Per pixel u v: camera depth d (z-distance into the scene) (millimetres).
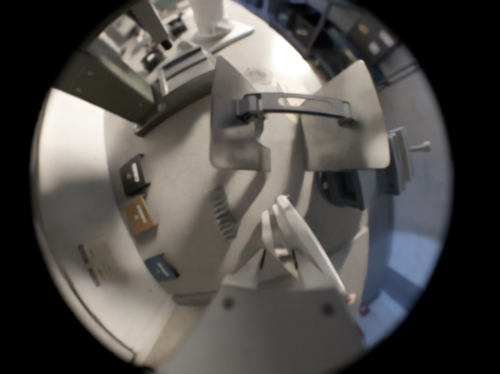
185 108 210
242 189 213
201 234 222
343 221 206
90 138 176
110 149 226
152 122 193
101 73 58
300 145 204
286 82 196
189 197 219
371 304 1019
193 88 172
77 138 134
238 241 219
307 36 693
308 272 61
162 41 83
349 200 140
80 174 140
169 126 214
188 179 217
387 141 63
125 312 105
